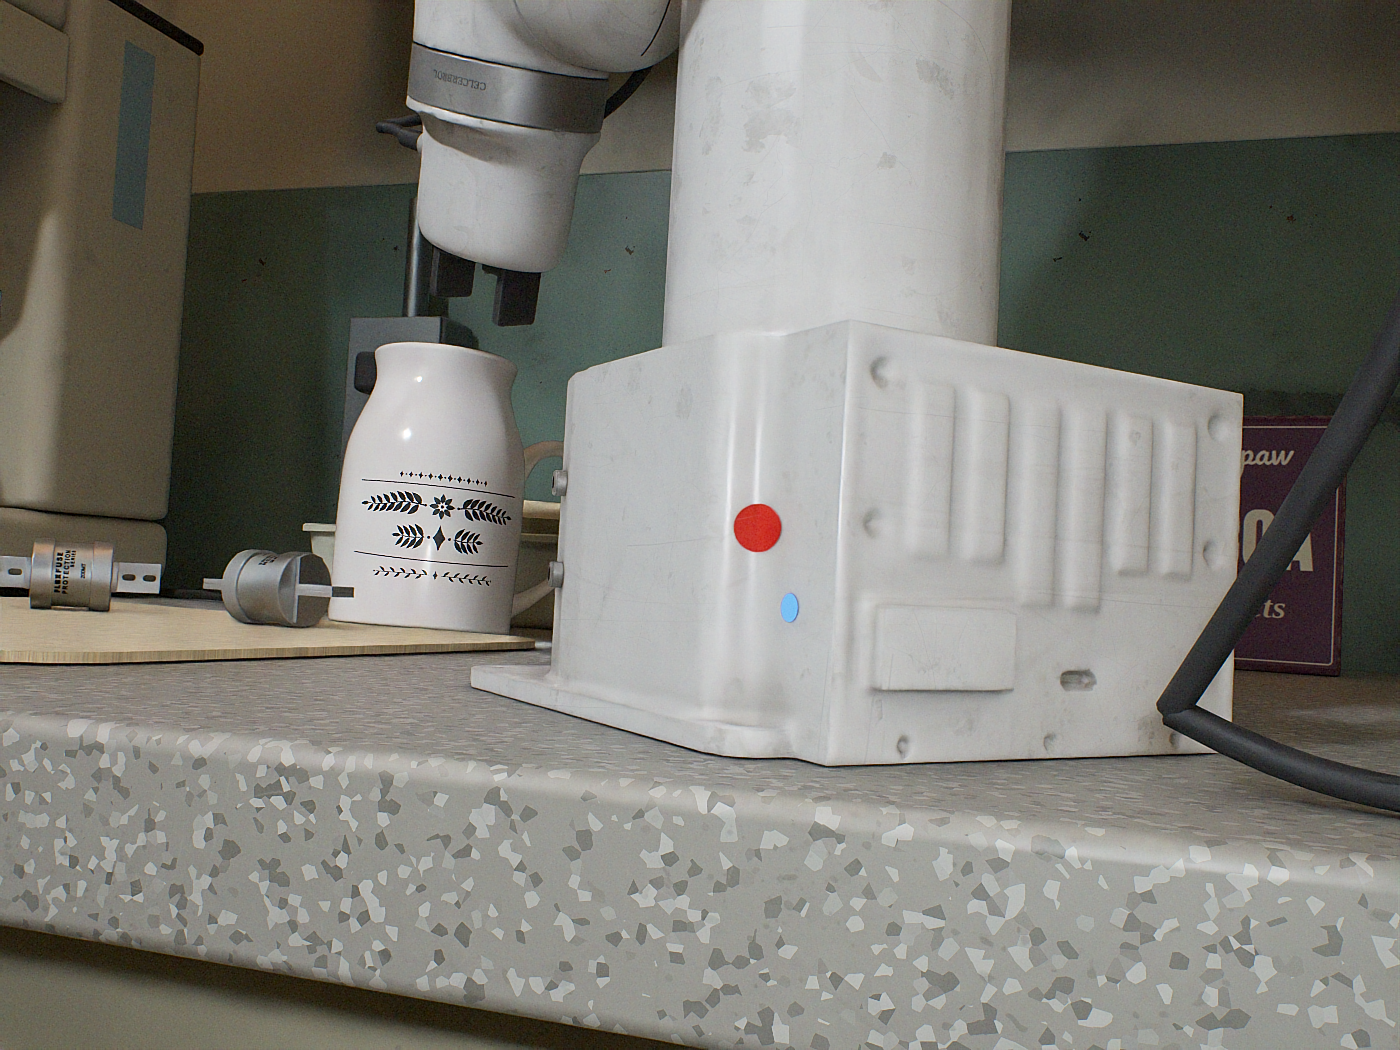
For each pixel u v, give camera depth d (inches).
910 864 6.79
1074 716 9.38
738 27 10.96
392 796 7.78
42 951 10.47
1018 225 31.03
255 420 37.59
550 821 7.45
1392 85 28.64
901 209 10.56
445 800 7.67
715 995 7.08
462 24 18.06
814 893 6.94
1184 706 8.21
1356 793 7.50
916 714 8.61
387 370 22.04
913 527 8.57
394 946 7.71
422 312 34.83
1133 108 30.36
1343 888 6.15
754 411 9.00
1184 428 9.98
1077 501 9.37
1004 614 8.82
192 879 8.19
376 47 37.06
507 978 7.47
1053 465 9.23
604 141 34.61
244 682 11.76
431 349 21.66
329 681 12.32
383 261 36.55
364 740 8.35
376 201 36.75
